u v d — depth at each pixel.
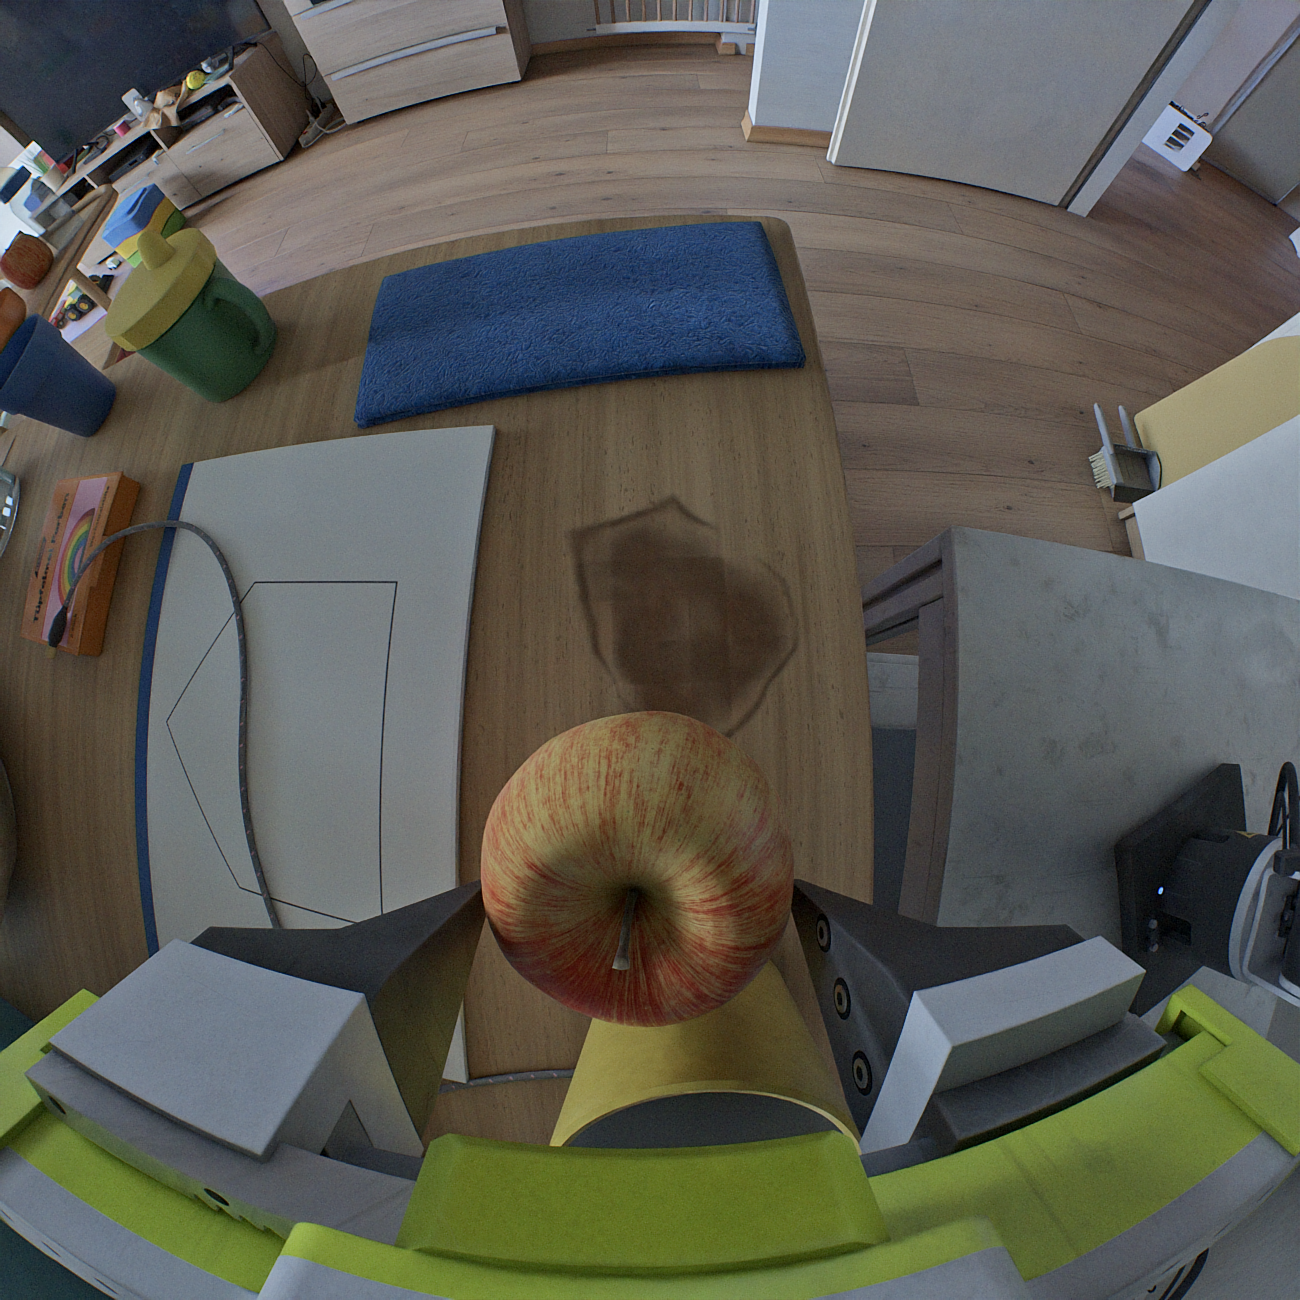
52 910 0.180
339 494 0.208
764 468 0.208
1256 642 0.248
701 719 0.192
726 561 0.202
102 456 0.231
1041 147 0.940
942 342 1.051
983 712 0.252
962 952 0.064
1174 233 1.172
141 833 0.184
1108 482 0.948
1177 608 0.255
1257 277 1.153
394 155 1.273
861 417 1.019
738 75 1.300
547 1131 0.163
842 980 0.077
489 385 0.211
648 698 0.193
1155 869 0.215
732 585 0.199
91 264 1.331
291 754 0.189
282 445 0.220
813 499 0.205
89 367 0.209
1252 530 0.570
